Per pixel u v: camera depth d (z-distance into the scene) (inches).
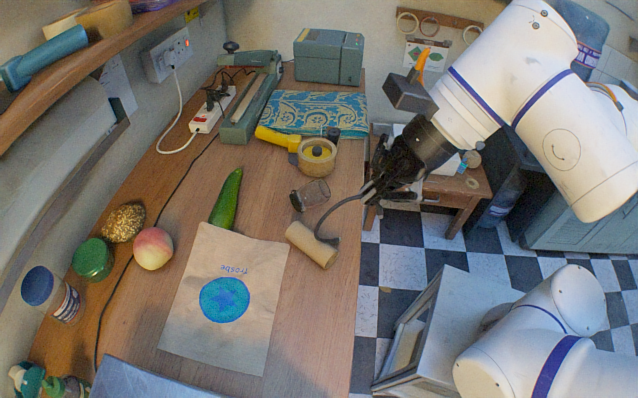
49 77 10.68
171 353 16.52
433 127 12.98
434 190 46.84
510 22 9.35
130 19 15.00
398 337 40.16
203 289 19.49
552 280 16.74
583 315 14.08
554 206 46.34
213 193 26.36
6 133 7.68
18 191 12.21
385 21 43.62
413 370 23.23
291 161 29.27
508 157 44.30
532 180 52.18
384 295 50.53
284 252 22.09
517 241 57.73
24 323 15.34
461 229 60.44
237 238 22.17
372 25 44.56
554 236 48.98
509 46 9.52
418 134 13.59
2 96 9.92
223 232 21.51
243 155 30.03
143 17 16.80
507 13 9.56
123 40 13.68
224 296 19.43
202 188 26.78
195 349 16.83
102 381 11.13
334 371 16.27
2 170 11.20
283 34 48.13
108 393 10.76
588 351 10.21
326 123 31.92
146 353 16.30
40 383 12.74
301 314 18.92
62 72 10.86
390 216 63.04
